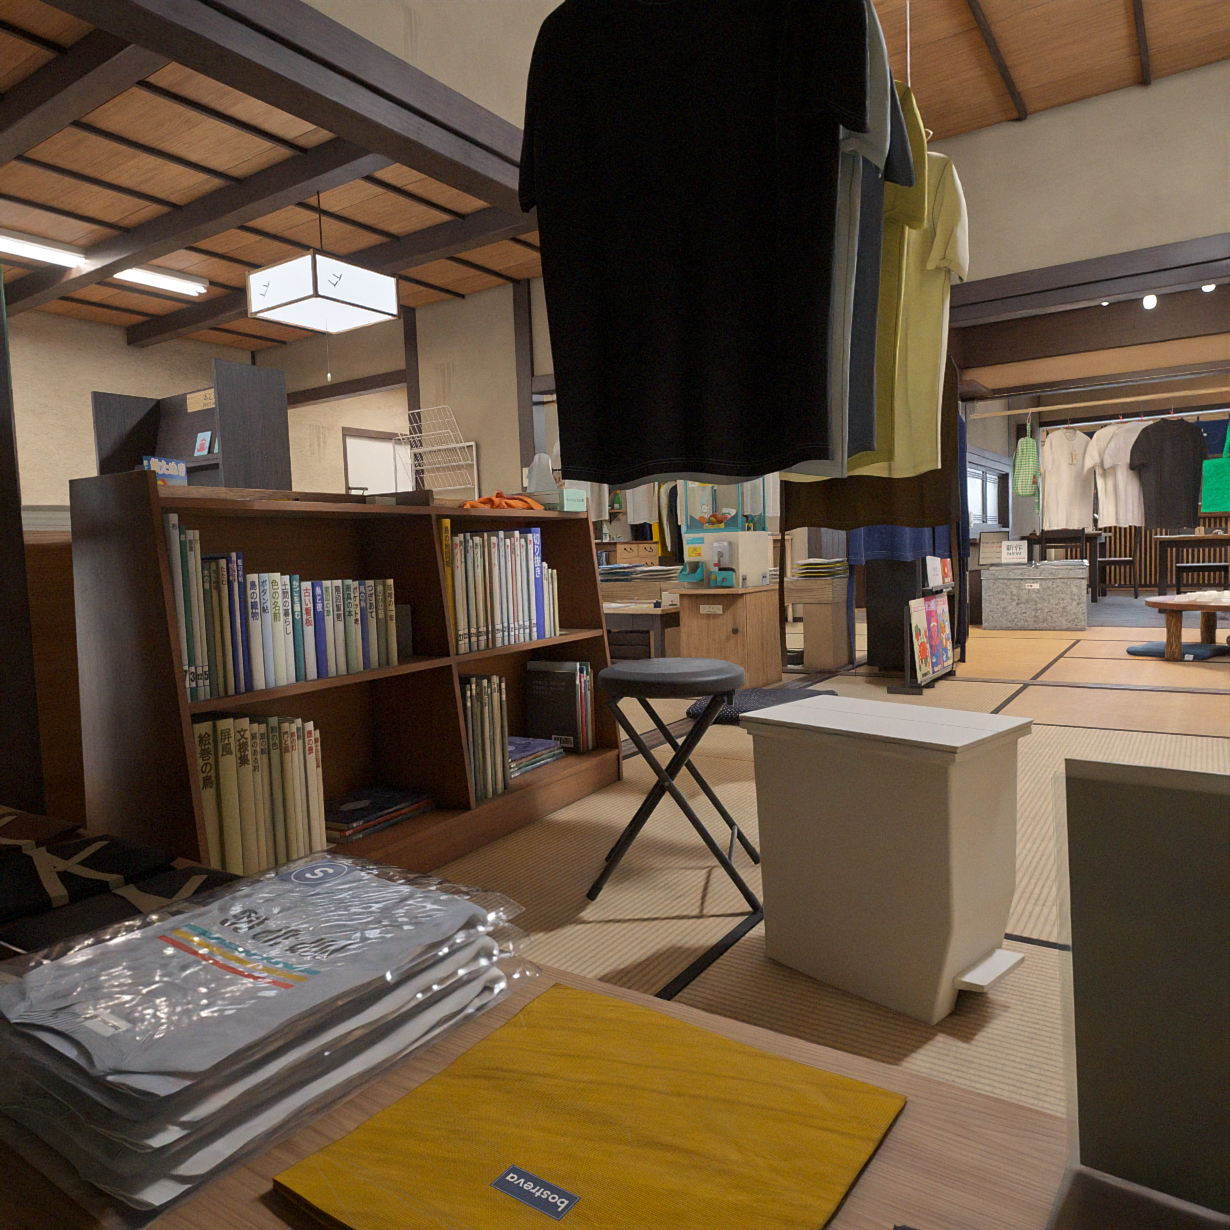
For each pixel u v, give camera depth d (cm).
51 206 424.2
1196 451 624.5
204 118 345.8
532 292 562.8
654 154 122.1
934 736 125.3
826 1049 61.0
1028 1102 109.2
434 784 213.9
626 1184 47.1
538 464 260.9
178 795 150.5
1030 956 147.1
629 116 123.8
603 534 800.2
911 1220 45.4
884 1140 51.5
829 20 110.3
